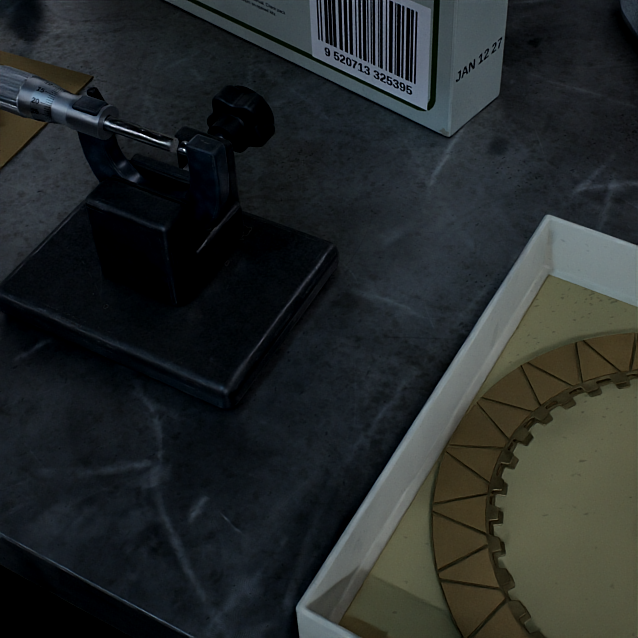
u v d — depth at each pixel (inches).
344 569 15.29
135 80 24.91
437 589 15.59
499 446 17.09
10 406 18.49
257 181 22.26
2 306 19.65
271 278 19.45
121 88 24.72
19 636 34.68
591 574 15.64
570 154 22.39
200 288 19.36
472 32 21.59
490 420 17.47
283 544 16.41
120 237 18.40
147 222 17.82
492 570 15.61
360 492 16.98
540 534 16.12
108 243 18.71
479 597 15.33
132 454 17.68
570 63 24.59
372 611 15.40
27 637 35.15
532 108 23.51
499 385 17.93
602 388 17.95
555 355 18.31
